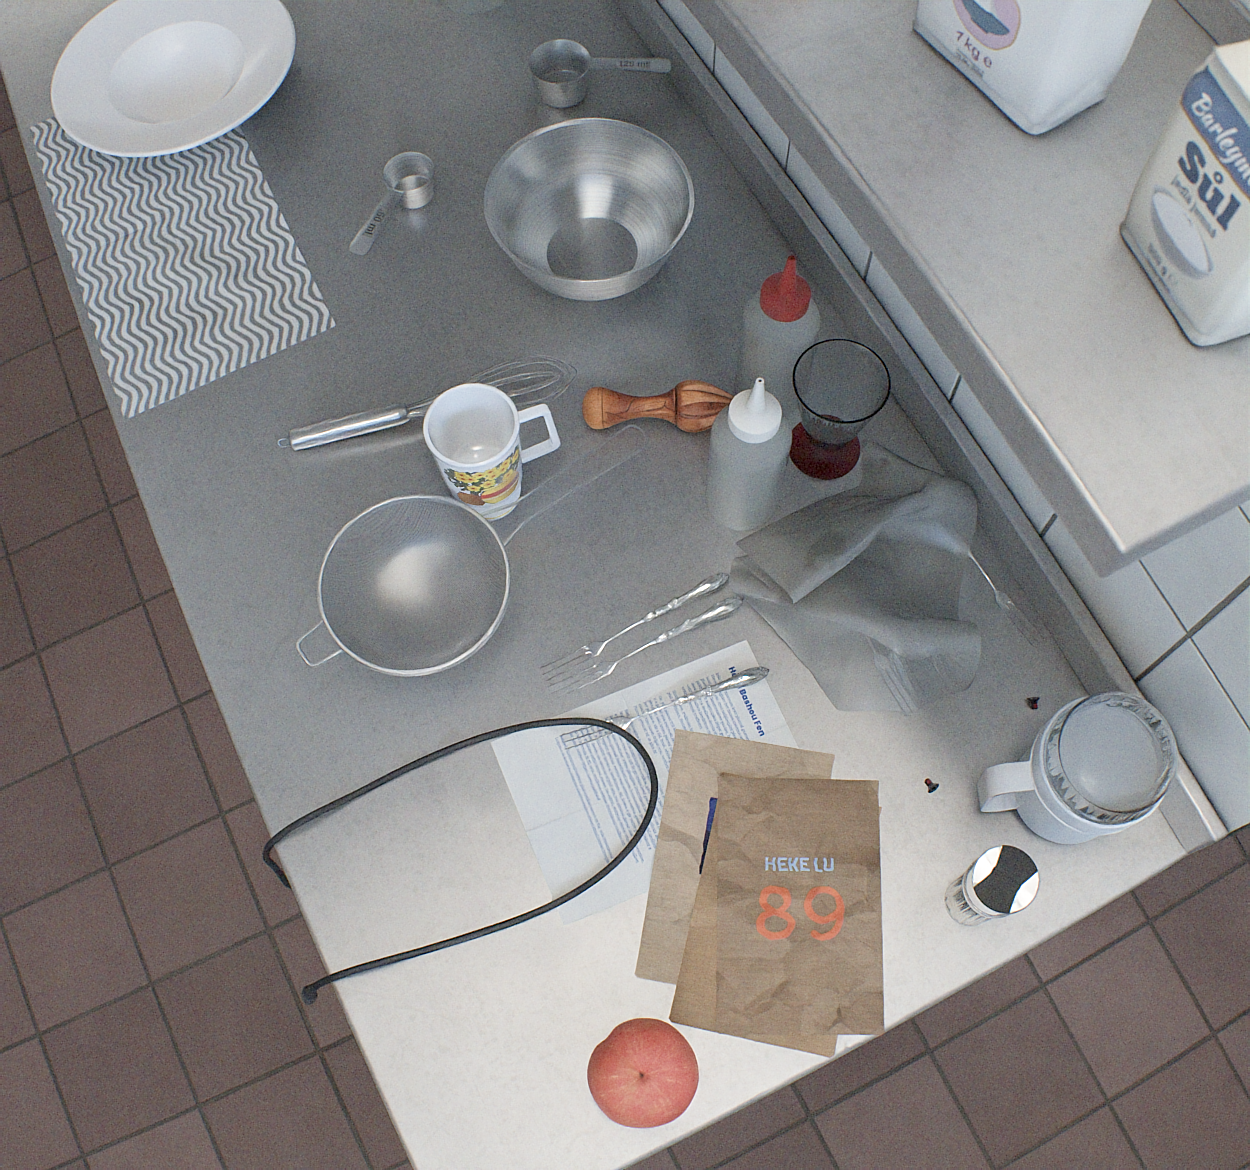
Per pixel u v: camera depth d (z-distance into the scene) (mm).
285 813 1059
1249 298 501
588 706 1089
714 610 1106
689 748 1072
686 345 1224
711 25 649
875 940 1007
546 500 1164
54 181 1328
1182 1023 1790
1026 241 567
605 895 1028
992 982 1825
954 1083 1772
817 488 1163
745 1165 1737
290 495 1172
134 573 2108
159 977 1852
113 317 1254
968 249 565
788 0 628
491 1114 964
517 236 1248
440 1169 948
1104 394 536
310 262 1273
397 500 1092
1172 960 1828
